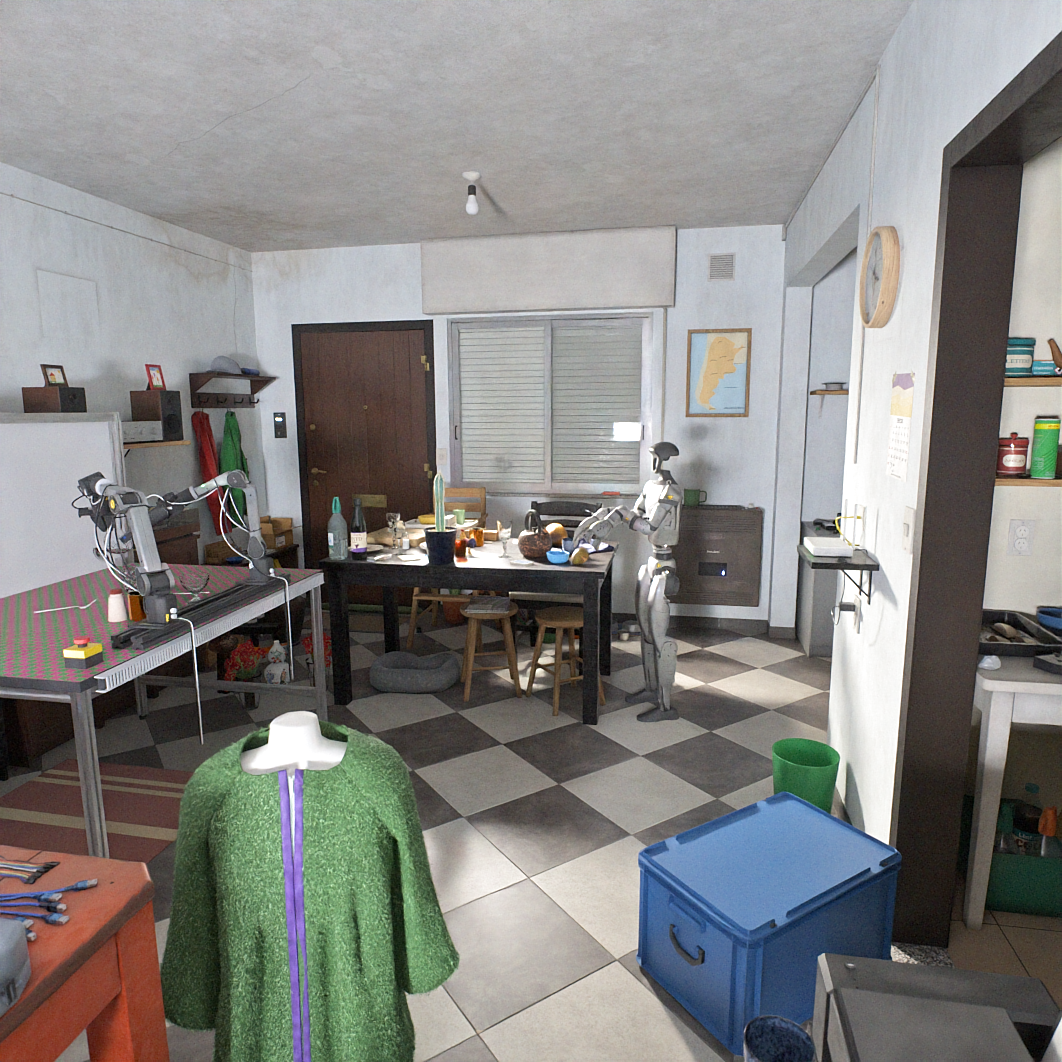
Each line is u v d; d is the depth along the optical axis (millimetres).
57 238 3610
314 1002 1446
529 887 2296
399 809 1473
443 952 1585
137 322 4167
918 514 1891
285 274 5223
